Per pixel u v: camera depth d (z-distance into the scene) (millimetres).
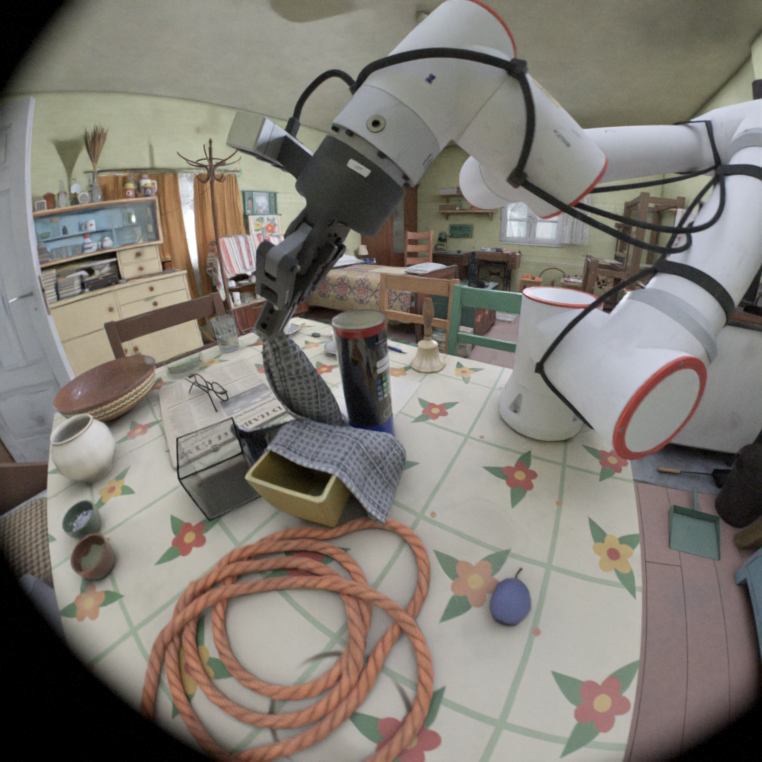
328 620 142
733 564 483
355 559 200
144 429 302
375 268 3278
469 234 4209
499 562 202
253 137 128
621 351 210
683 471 936
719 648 251
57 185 790
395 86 134
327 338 711
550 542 217
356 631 126
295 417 269
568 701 78
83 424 205
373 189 162
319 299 2935
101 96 834
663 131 261
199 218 1986
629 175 291
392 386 495
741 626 274
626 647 107
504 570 194
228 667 77
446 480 299
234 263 2042
